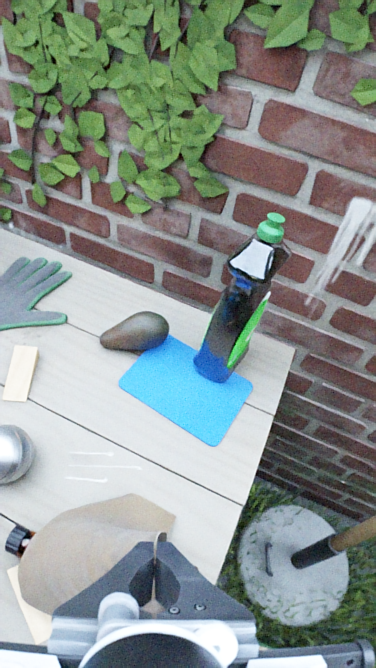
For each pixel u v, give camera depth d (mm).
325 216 594
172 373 619
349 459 1002
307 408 929
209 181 625
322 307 711
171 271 810
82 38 542
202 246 734
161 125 592
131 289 734
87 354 627
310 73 468
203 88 530
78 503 480
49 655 133
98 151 672
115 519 441
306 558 974
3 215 903
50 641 135
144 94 567
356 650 140
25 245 778
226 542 471
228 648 128
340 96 469
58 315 659
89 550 305
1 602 397
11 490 478
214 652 124
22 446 457
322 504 1243
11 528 450
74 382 591
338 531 1196
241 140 567
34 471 498
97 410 566
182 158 623
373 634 978
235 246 699
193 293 823
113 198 732
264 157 567
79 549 319
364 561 1147
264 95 510
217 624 131
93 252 869
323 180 555
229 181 621
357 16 395
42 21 543
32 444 479
